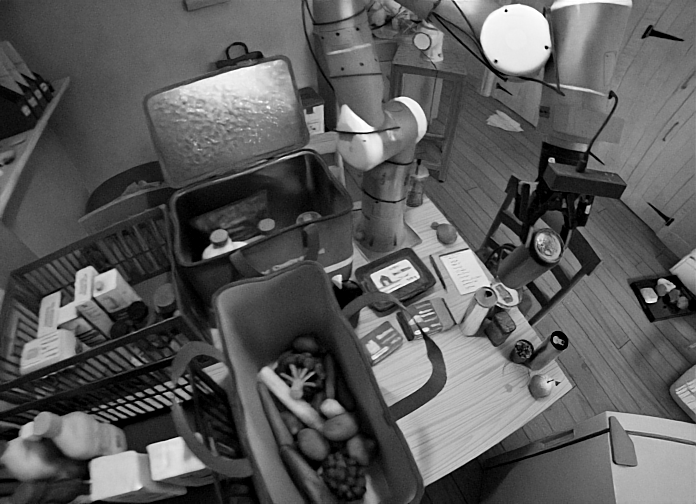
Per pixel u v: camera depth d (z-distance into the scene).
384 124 0.694
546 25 0.343
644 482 0.515
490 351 0.833
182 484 0.566
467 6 0.446
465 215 2.173
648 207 2.060
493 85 3.166
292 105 0.839
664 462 0.533
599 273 1.864
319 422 0.668
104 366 0.638
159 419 0.730
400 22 2.067
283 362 0.721
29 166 1.477
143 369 0.570
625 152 2.097
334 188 0.828
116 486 0.463
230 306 0.602
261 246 0.720
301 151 0.890
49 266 1.484
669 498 0.497
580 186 0.380
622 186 0.369
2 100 1.074
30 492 0.449
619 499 0.502
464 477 1.255
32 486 0.455
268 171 0.892
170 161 0.777
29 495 0.446
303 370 0.709
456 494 1.213
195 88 0.739
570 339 1.612
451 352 0.837
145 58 1.805
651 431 0.571
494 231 1.216
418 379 0.799
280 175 0.918
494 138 2.749
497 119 2.885
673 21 1.542
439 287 0.956
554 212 0.982
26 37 1.413
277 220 1.040
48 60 1.527
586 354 1.551
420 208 1.148
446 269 0.989
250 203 0.828
